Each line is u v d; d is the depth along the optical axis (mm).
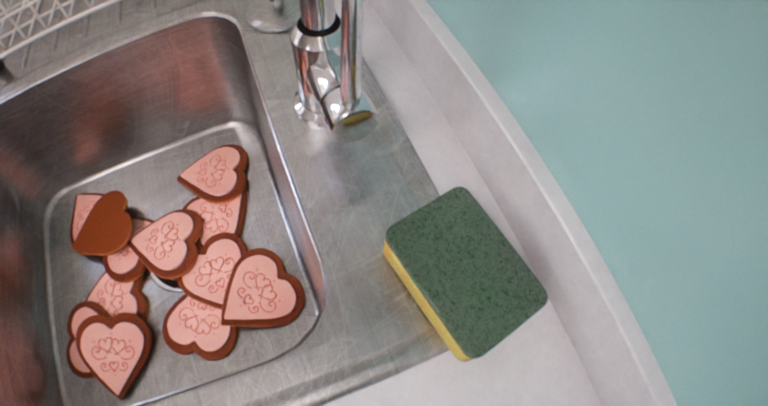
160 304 409
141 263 416
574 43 180
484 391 236
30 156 393
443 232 244
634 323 199
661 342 183
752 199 115
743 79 104
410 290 252
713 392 150
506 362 245
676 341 172
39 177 420
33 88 333
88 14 353
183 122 482
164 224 430
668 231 162
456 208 252
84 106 388
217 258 421
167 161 489
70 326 375
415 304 257
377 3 370
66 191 461
